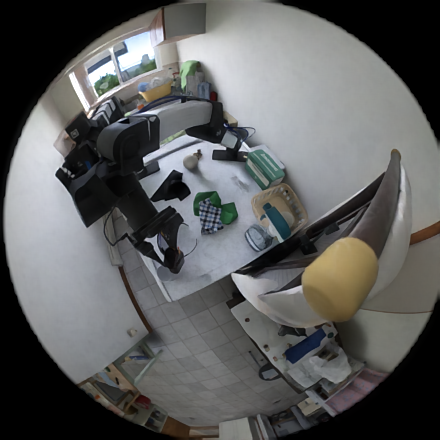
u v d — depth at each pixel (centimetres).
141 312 117.0
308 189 62.1
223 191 60.6
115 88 78.5
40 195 31.8
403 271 17.2
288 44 16.3
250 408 61.1
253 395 77.8
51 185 46.7
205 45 41.9
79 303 46.7
